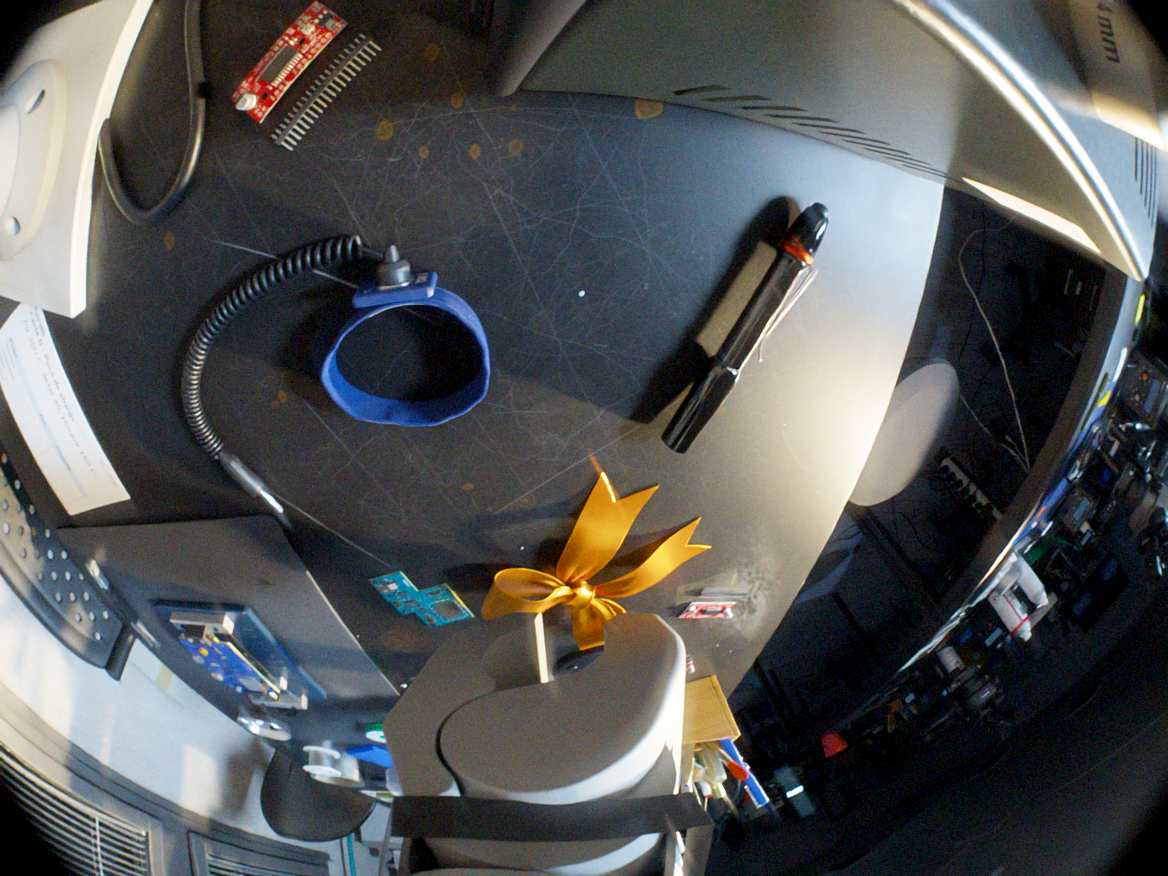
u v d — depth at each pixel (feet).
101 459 0.495
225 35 0.250
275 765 2.668
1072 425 1.649
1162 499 1.012
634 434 0.760
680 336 0.673
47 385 0.368
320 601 0.823
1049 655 12.706
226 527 0.659
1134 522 1.259
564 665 1.150
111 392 0.450
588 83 0.345
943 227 3.358
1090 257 3.040
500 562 0.868
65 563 0.608
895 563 3.490
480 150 0.461
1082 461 1.864
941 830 8.024
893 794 19.244
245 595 0.769
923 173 0.440
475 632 0.479
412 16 0.333
